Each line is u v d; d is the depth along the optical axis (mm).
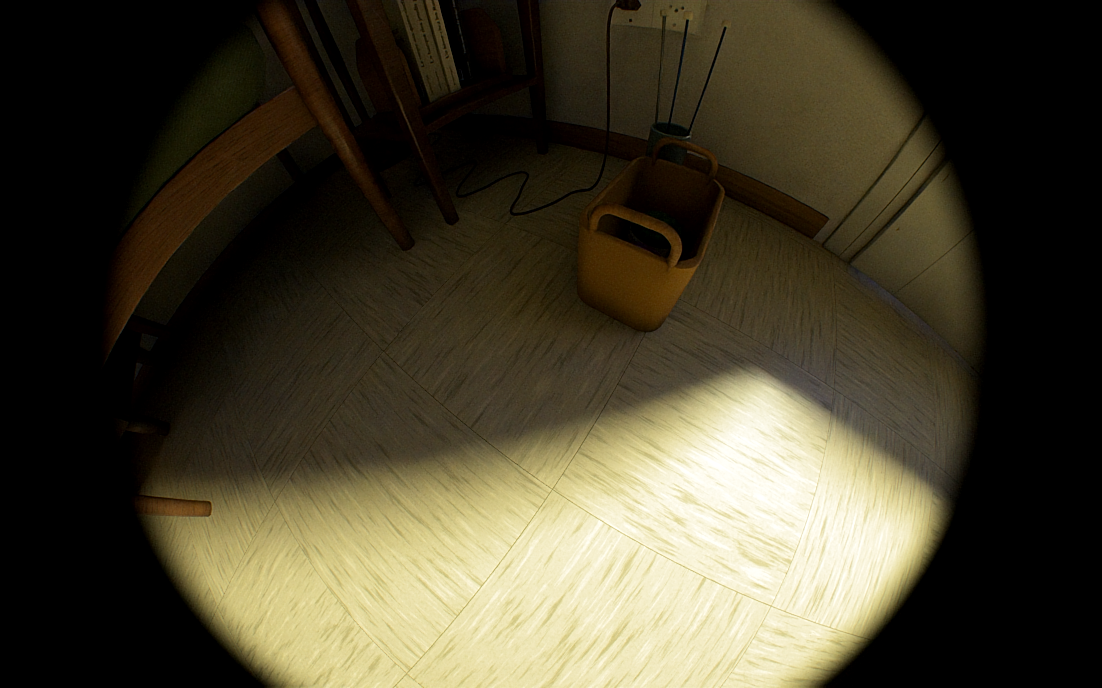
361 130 362
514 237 422
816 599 142
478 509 242
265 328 395
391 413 298
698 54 273
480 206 475
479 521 236
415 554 220
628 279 254
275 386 330
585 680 146
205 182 140
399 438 283
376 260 436
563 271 378
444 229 453
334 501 247
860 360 263
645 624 172
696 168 443
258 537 215
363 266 433
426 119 317
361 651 157
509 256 401
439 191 387
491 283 379
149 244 108
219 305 469
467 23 307
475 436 280
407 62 265
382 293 394
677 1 199
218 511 226
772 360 285
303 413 305
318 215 573
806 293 327
